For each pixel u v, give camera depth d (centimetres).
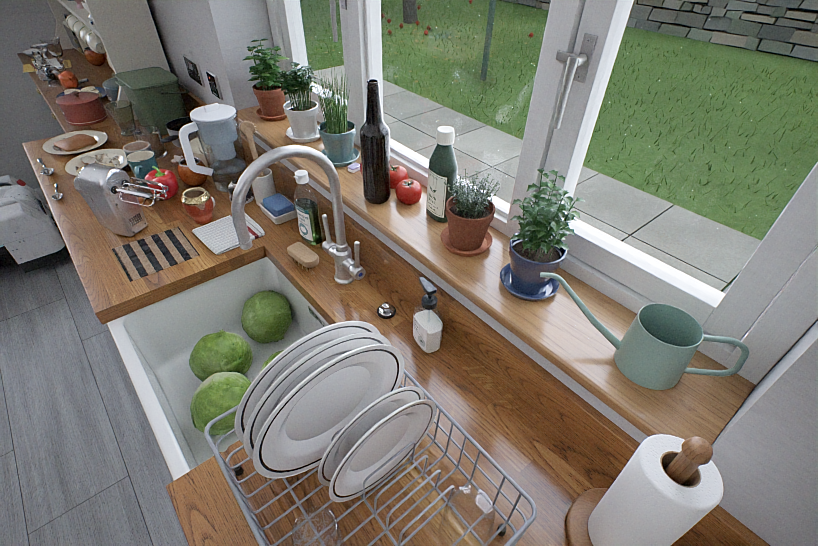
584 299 85.2
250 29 144.0
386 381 74.7
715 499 50.9
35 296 236.9
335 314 105.1
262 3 142.4
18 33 254.7
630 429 71.4
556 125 76.0
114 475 166.4
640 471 53.8
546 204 78.8
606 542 63.8
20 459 170.9
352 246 121.4
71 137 167.9
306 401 64.2
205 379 114.3
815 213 57.4
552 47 74.0
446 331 100.6
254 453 59.9
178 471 80.8
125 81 167.1
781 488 56.0
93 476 166.2
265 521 71.1
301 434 69.0
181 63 181.3
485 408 86.6
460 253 93.4
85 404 188.7
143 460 170.7
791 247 60.9
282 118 148.3
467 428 83.3
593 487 75.6
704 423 65.8
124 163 156.1
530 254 82.2
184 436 106.7
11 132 274.3
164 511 157.1
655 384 69.1
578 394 77.5
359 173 121.8
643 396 69.1
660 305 70.5
